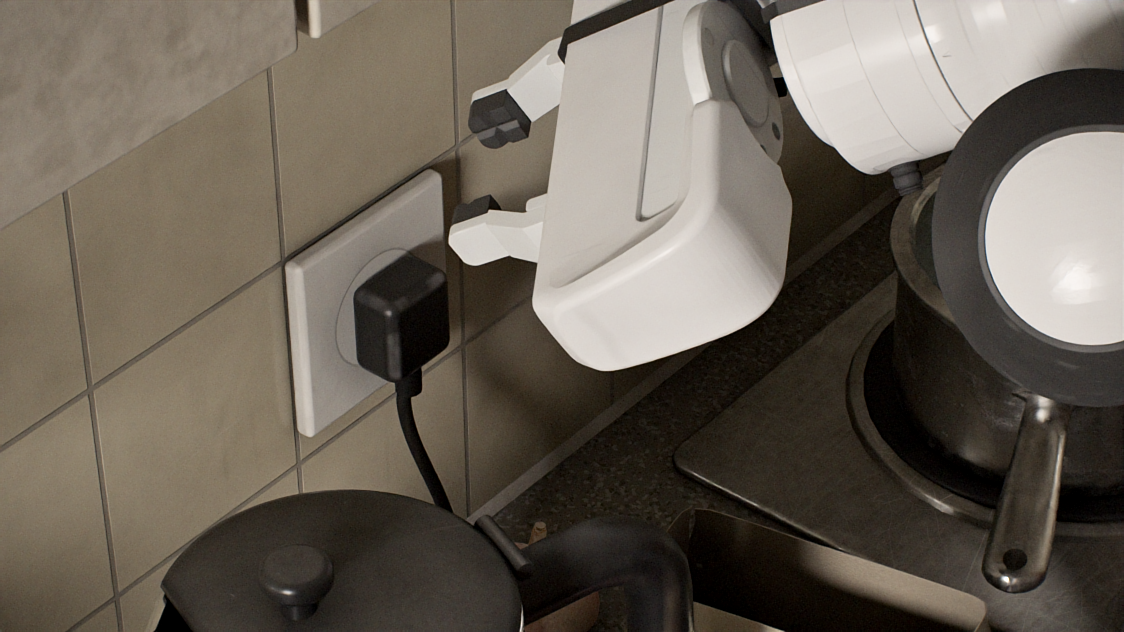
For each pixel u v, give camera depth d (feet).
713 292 3.233
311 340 3.790
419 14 3.757
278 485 3.912
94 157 1.845
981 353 2.989
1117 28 3.120
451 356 4.120
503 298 4.167
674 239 3.188
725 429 4.472
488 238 3.480
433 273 3.828
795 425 4.479
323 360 3.827
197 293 3.620
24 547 3.547
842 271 4.820
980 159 2.918
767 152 3.433
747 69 3.428
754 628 3.787
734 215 3.224
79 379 3.507
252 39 1.922
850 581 3.920
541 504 4.368
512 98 3.615
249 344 3.743
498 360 4.219
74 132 1.822
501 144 3.638
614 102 3.428
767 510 4.330
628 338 3.273
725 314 3.256
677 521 3.948
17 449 3.467
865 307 4.711
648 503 4.369
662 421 4.519
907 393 4.398
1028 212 2.861
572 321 3.258
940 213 2.977
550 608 3.269
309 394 3.834
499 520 4.341
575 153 3.404
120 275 3.493
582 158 3.392
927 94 3.214
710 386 4.586
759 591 4.021
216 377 3.715
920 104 3.224
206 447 3.755
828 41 3.225
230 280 3.662
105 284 3.478
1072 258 2.844
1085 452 4.242
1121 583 4.197
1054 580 4.203
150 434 3.655
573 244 3.301
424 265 3.839
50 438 3.507
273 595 3.064
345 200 3.785
